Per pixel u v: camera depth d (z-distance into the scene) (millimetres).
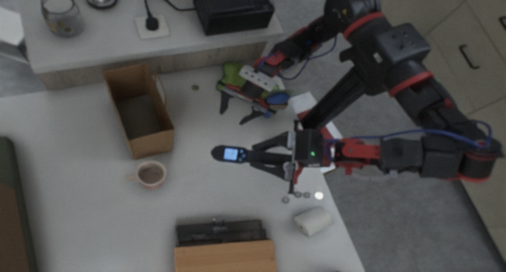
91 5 1175
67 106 1220
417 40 900
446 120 808
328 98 1221
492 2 1665
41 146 1163
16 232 968
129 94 1234
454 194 2153
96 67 1172
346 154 759
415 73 892
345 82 1110
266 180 1235
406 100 893
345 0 933
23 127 1175
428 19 2006
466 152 723
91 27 1159
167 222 1141
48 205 1107
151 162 1105
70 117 1209
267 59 1027
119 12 1193
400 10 2170
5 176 1060
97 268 1068
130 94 1236
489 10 1687
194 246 1022
